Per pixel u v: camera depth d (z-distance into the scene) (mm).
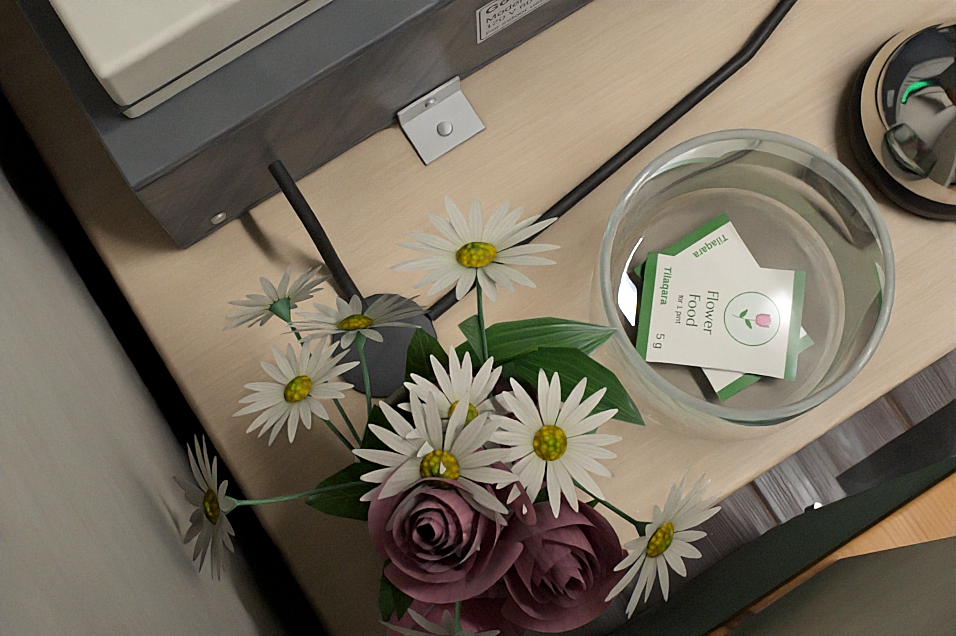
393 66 607
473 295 657
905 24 678
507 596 522
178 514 554
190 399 651
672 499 486
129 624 378
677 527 502
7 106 825
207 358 653
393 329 651
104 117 568
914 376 1579
